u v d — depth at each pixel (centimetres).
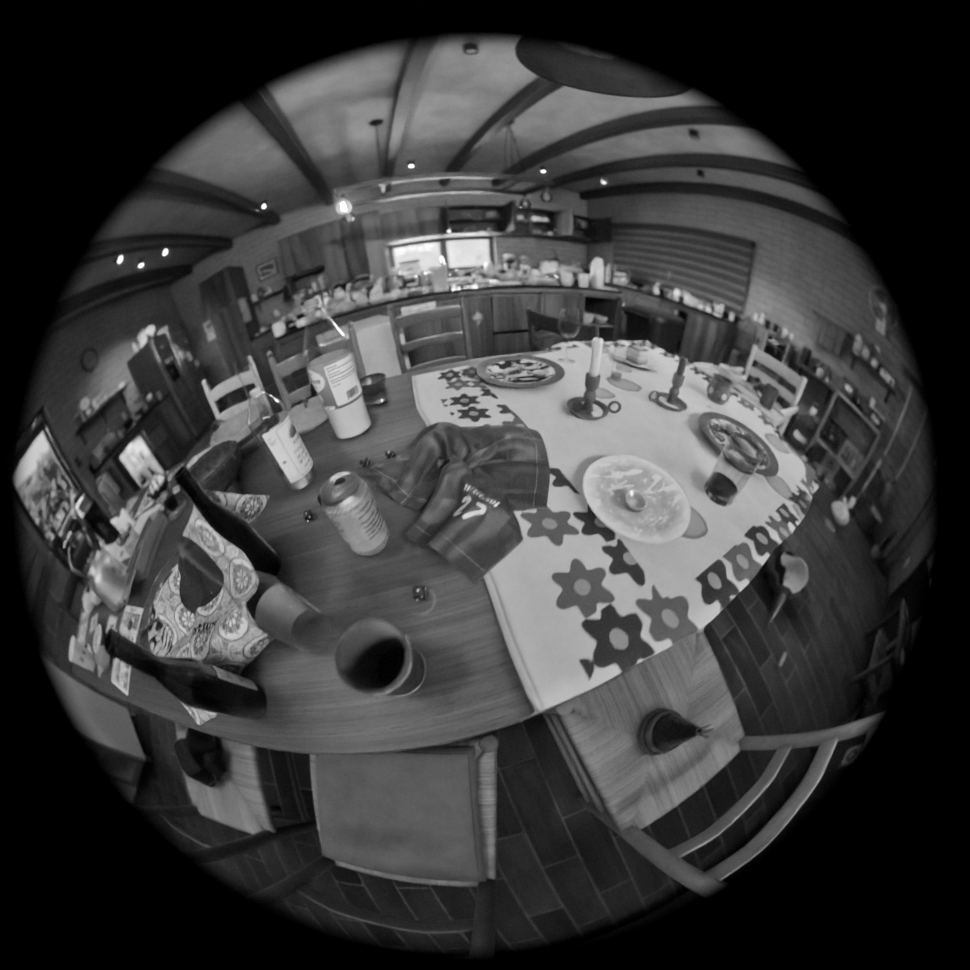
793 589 75.3
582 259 399.1
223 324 250.4
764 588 87.8
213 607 25.5
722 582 27.5
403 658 27.7
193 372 239.1
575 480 46.0
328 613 32.2
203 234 116.8
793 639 63.1
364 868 16.0
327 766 33.0
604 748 36.8
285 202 168.1
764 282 127.7
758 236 92.5
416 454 47.0
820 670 41.8
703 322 211.8
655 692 42.9
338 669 19.4
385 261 291.9
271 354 80.9
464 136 116.2
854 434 83.6
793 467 43.4
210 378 333.1
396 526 42.1
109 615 23.1
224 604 26.0
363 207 248.3
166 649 21.0
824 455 133.7
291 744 19.3
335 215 242.2
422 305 175.9
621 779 30.7
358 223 234.1
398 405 70.5
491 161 186.1
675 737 28.7
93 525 30.2
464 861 19.1
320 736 20.7
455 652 28.6
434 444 48.3
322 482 51.0
